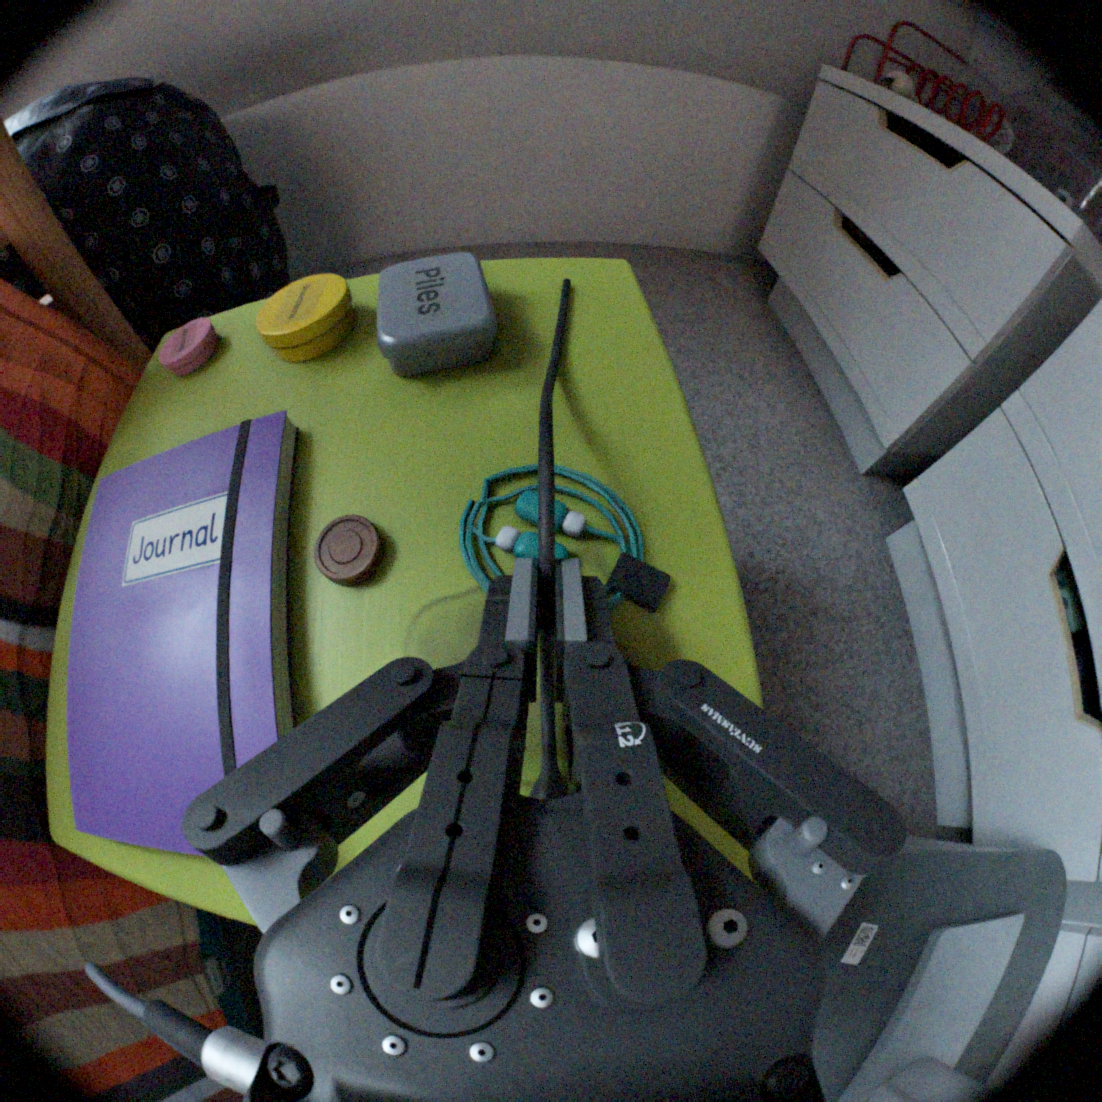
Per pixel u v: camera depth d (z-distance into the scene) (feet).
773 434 2.131
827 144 1.300
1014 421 0.878
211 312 1.226
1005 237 0.640
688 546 0.520
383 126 1.798
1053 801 0.592
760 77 1.507
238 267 1.255
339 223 2.430
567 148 2.109
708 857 0.166
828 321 1.851
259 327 0.581
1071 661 0.661
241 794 0.182
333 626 0.475
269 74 1.246
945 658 1.450
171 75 0.848
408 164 2.105
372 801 0.247
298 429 0.587
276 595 0.458
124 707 0.373
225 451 0.519
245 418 0.600
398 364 0.588
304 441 0.578
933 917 0.452
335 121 1.676
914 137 1.145
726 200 2.430
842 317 1.730
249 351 0.667
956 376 1.116
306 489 0.546
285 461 0.534
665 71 1.519
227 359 0.663
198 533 0.468
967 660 1.170
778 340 2.468
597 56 1.572
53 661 0.423
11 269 0.485
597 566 0.508
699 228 2.702
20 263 0.501
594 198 2.495
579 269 0.749
